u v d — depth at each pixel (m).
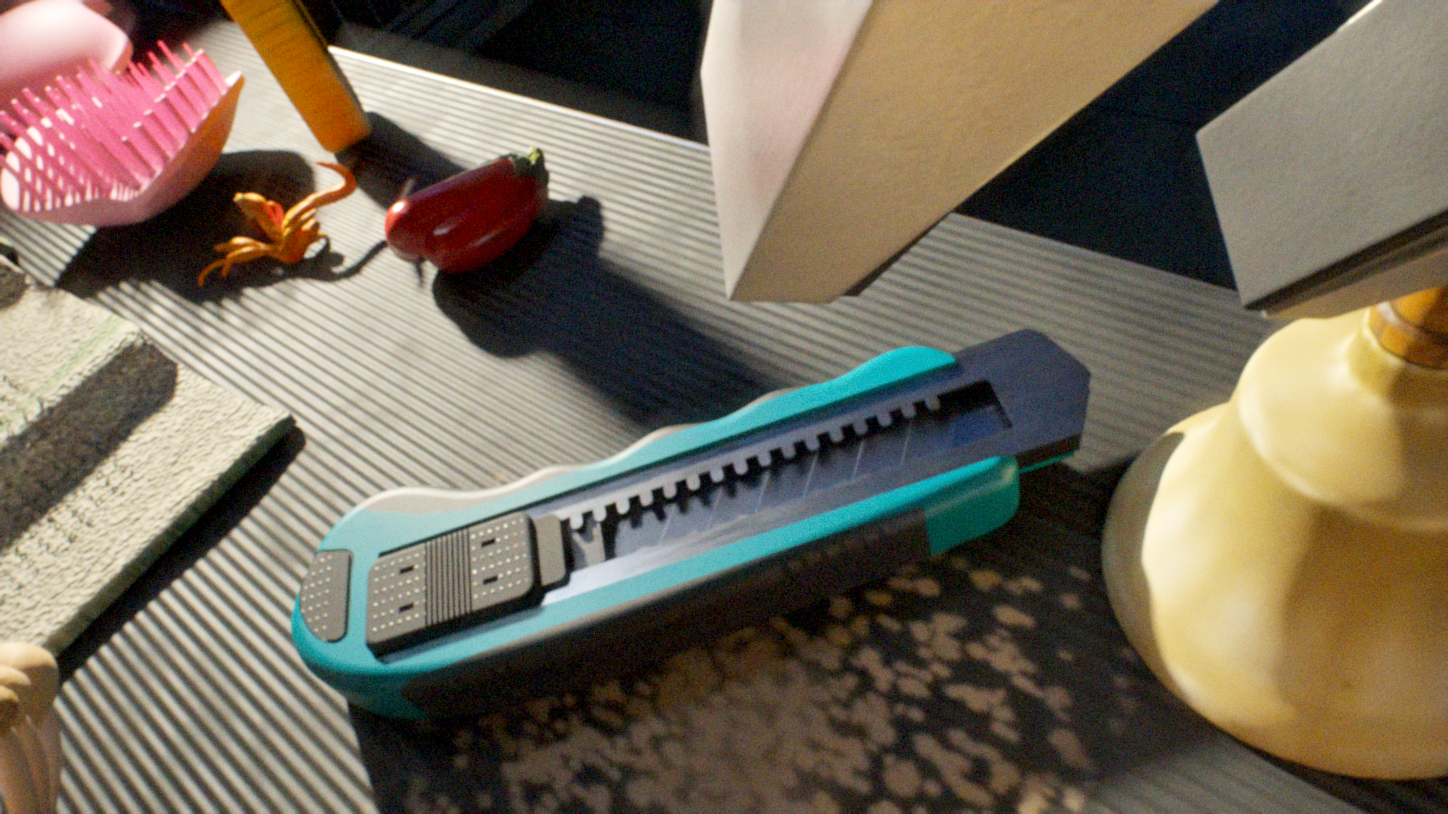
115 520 0.282
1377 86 0.059
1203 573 0.174
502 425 0.272
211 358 0.329
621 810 0.195
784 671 0.205
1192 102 1.198
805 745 0.194
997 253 0.264
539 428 0.268
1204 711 0.175
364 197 0.369
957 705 0.191
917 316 0.258
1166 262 1.049
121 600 0.268
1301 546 0.152
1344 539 0.146
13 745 0.184
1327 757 0.164
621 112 1.522
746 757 0.195
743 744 0.196
